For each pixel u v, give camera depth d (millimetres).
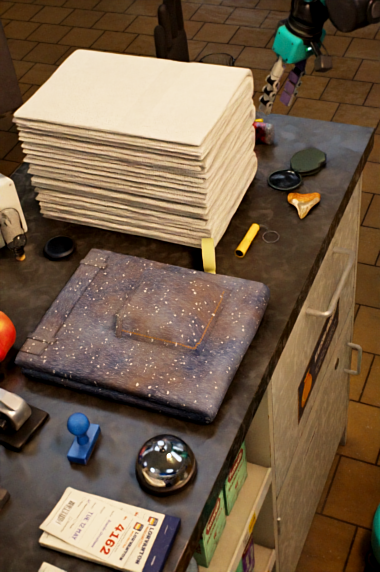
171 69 1449
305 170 1560
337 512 2227
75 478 1123
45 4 4765
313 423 1809
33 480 1127
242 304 1272
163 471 1070
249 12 4433
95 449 1154
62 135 1382
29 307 1377
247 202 1524
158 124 1321
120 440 1161
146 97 1387
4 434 1178
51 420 1199
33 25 4581
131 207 1440
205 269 1379
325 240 1436
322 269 1545
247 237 1429
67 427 1117
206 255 1361
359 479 2294
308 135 1662
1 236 1485
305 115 3651
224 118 1357
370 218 3099
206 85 1394
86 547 1029
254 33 4255
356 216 1765
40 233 1518
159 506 1078
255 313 1261
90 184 1437
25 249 1489
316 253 1404
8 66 3242
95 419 1193
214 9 4501
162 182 1367
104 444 1159
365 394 2505
